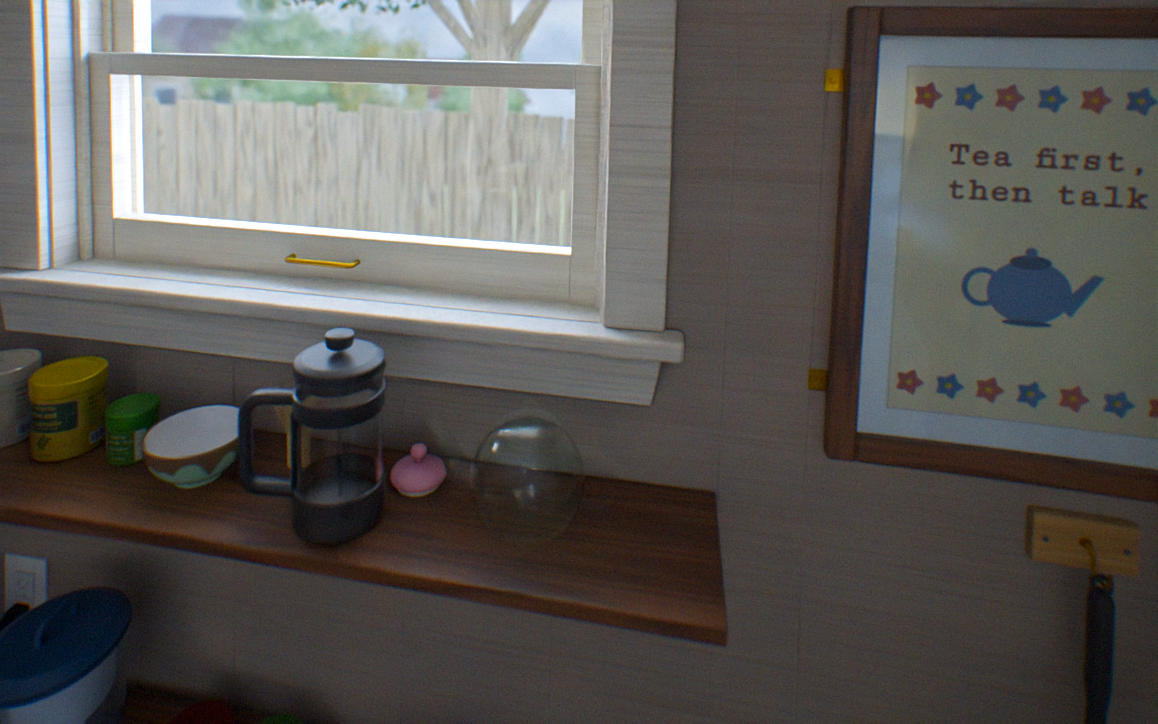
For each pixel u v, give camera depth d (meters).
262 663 0.937
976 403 0.732
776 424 0.786
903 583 0.769
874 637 0.779
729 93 0.774
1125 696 0.734
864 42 0.721
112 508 0.752
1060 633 0.742
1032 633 0.747
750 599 0.803
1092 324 0.706
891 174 0.734
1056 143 0.702
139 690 0.957
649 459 0.817
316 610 0.916
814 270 0.768
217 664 0.950
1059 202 0.705
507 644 0.866
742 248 0.781
